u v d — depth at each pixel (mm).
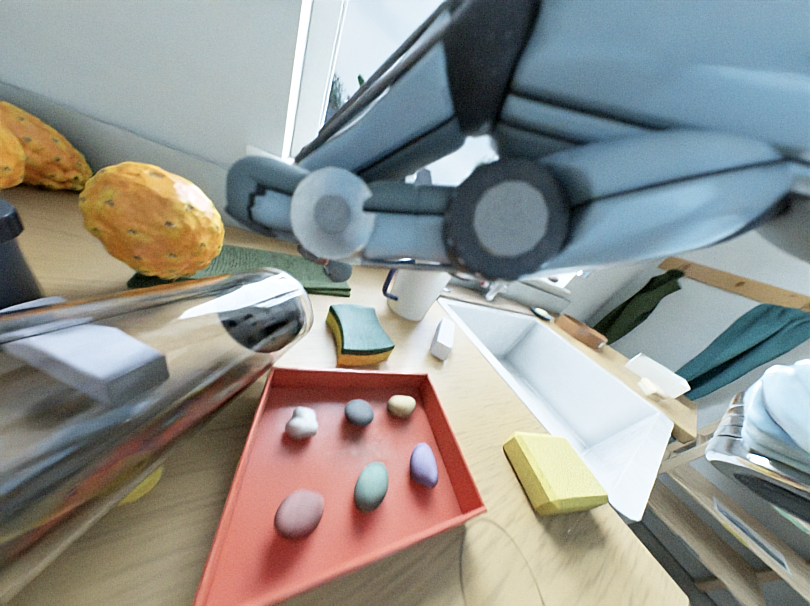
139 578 81
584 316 1522
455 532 139
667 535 1153
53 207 224
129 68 255
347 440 156
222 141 323
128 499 93
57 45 229
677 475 986
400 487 145
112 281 183
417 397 221
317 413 163
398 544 102
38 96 229
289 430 137
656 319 1333
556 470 185
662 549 1135
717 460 186
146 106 277
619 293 1504
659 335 1311
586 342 808
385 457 157
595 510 199
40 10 214
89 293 166
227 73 286
